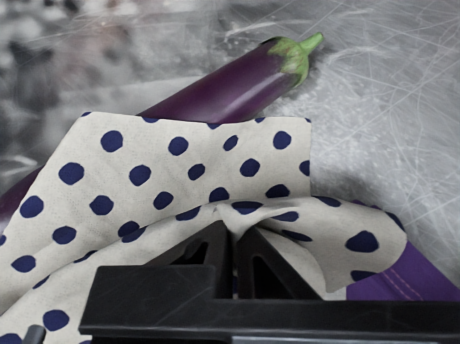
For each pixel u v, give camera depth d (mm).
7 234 193
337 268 165
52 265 208
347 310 81
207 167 226
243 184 230
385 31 254
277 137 236
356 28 259
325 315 81
